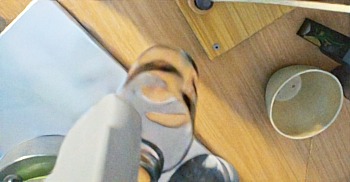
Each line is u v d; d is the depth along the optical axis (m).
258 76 0.491
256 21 0.437
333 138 0.561
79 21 0.421
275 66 0.489
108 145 0.091
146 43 0.446
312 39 0.434
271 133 0.537
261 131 0.533
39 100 0.439
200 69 0.473
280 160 0.563
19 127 0.451
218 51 0.446
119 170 0.088
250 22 0.436
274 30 0.465
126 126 0.100
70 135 0.122
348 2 0.464
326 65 0.501
